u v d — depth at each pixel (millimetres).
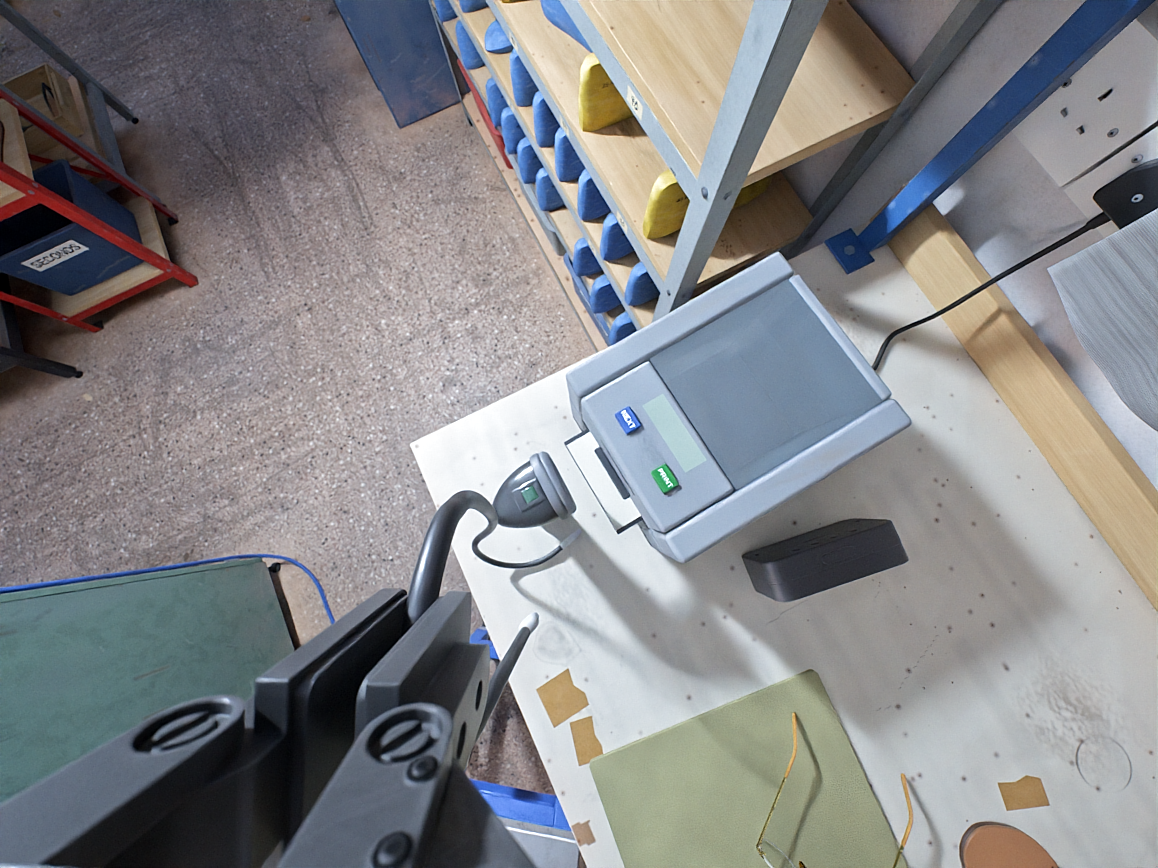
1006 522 449
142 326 1580
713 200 418
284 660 59
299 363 1515
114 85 1817
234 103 1760
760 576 404
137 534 1427
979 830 391
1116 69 294
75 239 1316
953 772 408
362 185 1646
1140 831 391
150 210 1534
